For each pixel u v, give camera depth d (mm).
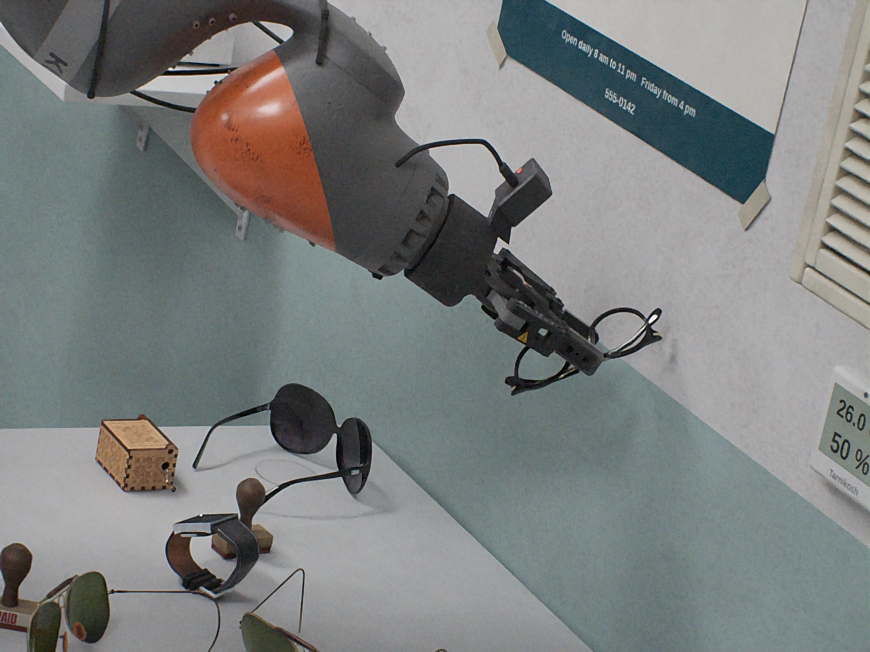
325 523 2344
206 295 2885
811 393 1985
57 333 3246
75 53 1969
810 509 1984
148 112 2697
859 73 1714
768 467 2029
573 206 2264
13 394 3369
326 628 2148
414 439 2494
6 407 3389
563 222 2277
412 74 2503
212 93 2025
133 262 3053
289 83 1997
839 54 1960
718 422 2084
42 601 1962
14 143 3371
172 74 2088
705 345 2099
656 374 2156
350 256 2056
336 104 1997
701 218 2105
